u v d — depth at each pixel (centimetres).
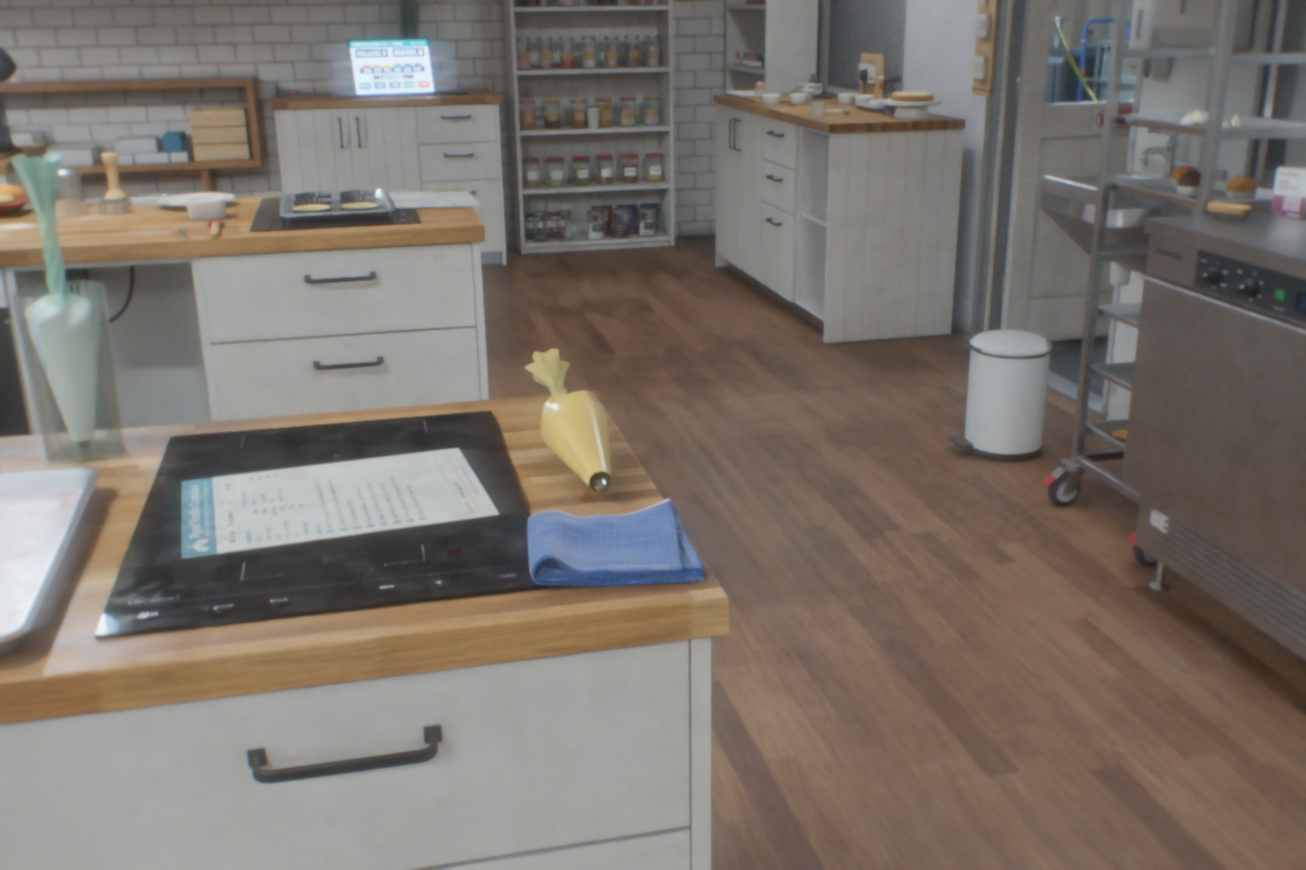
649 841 118.5
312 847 110.5
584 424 137.1
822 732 259.8
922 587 322.8
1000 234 527.3
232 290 287.2
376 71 684.5
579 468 133.0
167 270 338.7
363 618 107.4
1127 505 373.0
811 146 565.3
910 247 544.9
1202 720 262.6
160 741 104.2
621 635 109.4
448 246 295.3
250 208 321.4
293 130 669.5
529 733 112.0
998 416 405.4
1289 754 250.6
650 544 118.5
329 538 122.5
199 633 105.2
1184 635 297.3
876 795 239.1
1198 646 292.3
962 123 531.6
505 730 111.3
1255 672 280.9
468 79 738.1
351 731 107.9
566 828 116.0
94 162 687.9
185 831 107.2
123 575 115.1
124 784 104.6
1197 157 382.1
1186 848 223.4
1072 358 524.1
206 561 117.8
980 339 407.1
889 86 551.9
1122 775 244.4
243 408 296.0
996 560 337.8
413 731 109.3
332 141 675.7
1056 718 263.9
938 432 437.0
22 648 103.1
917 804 236.3
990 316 538.0
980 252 533.5
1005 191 521.8
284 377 295.9
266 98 716.2
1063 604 313.1
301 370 296.3
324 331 294.8
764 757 251.5
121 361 343.2
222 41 701.8
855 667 284.8
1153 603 313.1
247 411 296.4
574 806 115.4
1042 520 363.1
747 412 460.2
